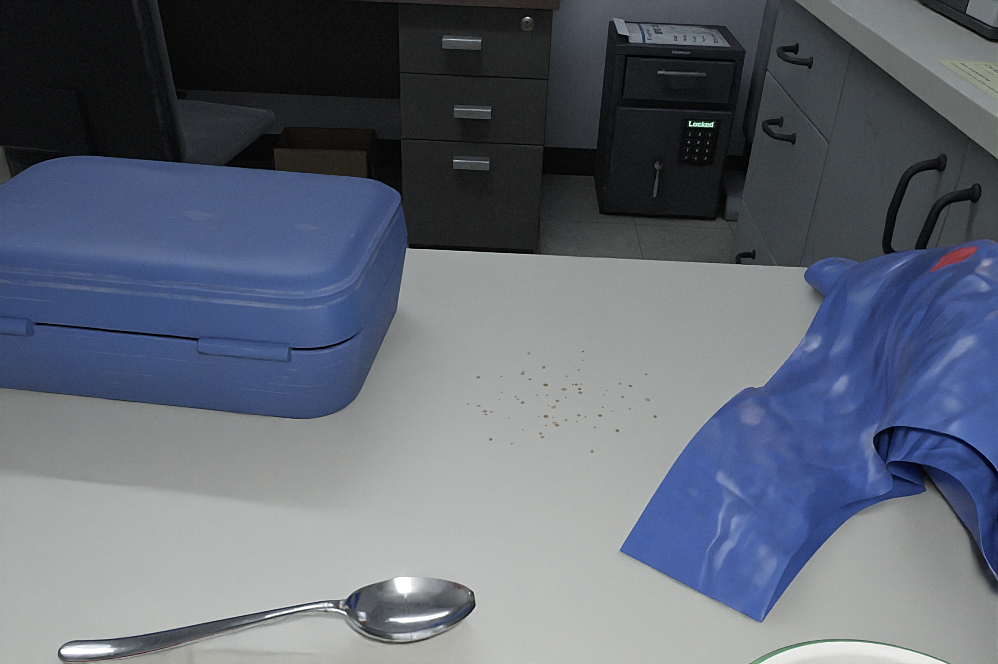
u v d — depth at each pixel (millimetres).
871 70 1253
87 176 456
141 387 405
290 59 2868
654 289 530
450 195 2432
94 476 370
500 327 486
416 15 2185
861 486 378
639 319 499
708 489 356
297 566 332
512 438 402
